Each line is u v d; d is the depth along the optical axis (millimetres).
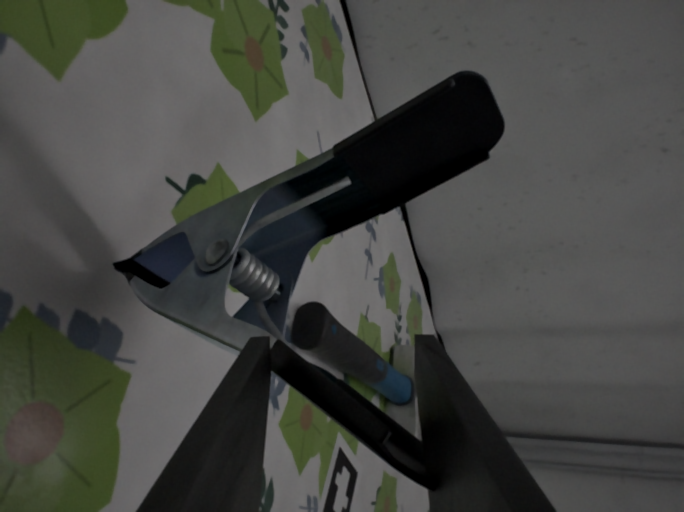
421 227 675
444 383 80
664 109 482
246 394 82
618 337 723
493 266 702
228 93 294
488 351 827
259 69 329
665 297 639
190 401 246
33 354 171
